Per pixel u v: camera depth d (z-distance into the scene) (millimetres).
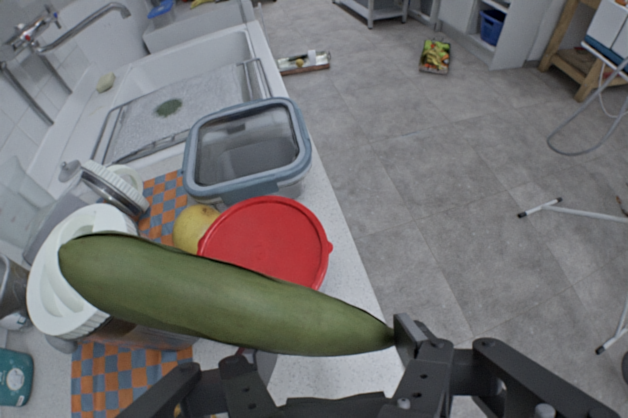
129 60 988
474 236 1240
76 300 146
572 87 1820
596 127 1546
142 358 273
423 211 1349
